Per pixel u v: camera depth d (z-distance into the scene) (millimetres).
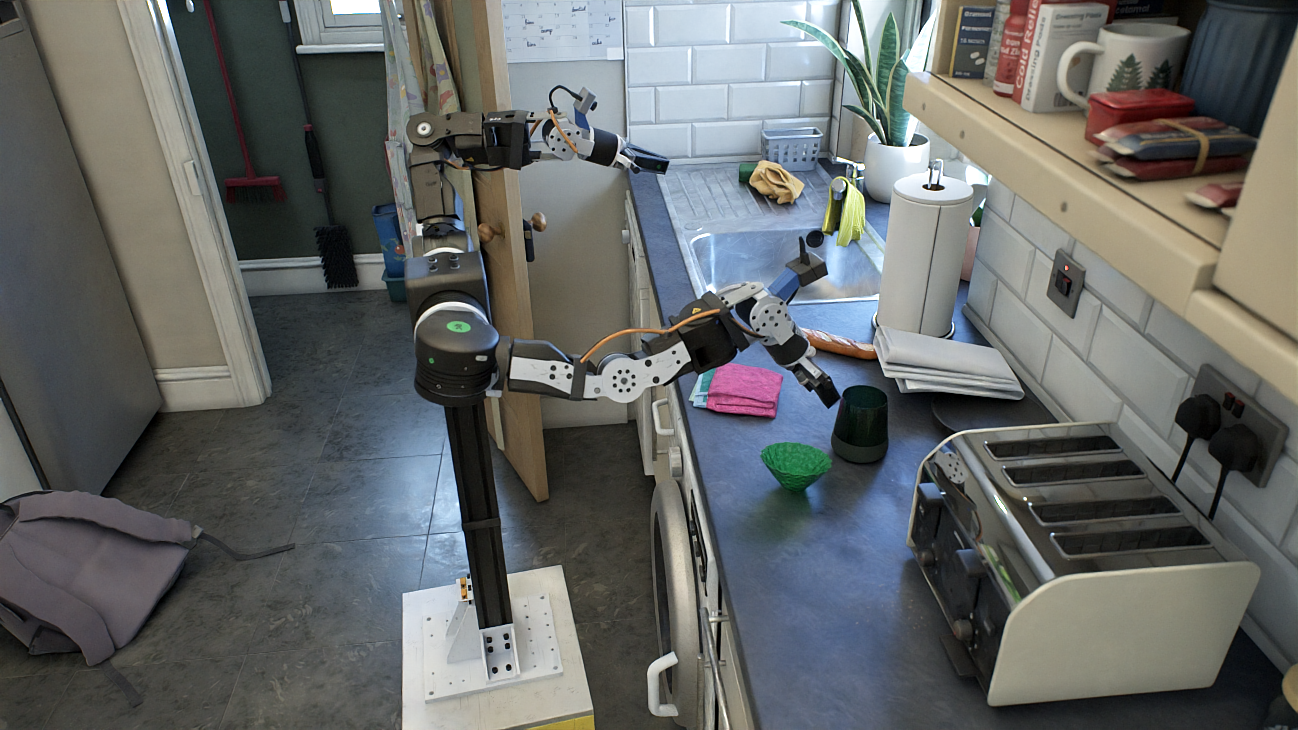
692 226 2260
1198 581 930
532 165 2651
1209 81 845
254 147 3731
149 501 2796
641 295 2386
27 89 2502
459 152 1465
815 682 1043
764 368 1601
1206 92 850
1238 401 1074
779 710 1011
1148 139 779
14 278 2384
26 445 2539
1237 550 945
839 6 2511
